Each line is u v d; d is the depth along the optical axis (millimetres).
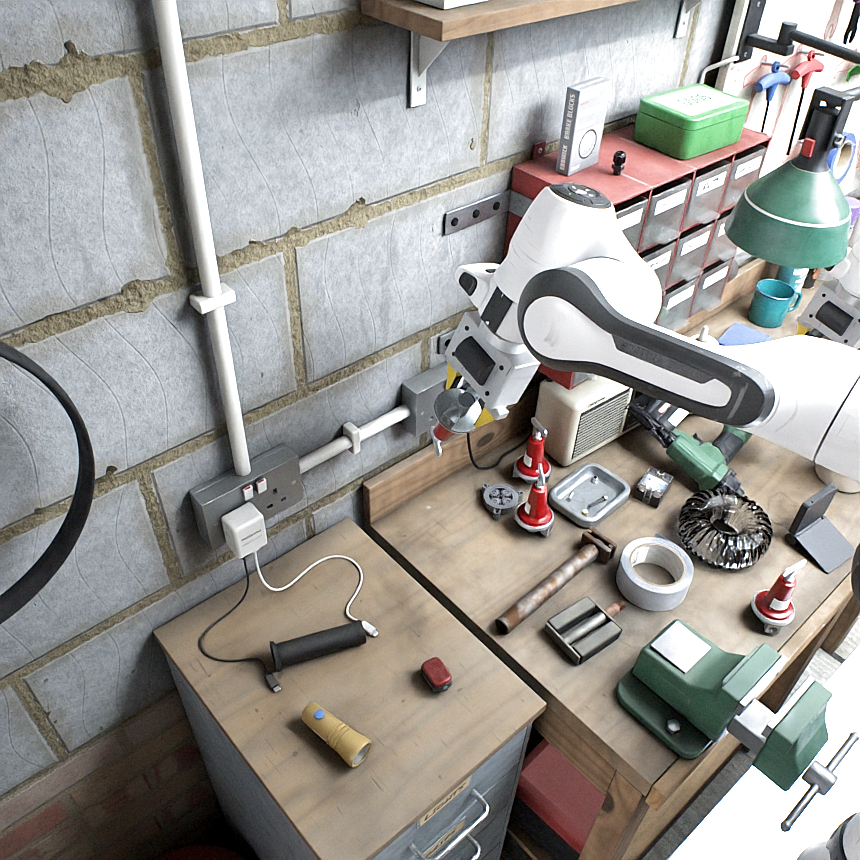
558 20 1022
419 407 1201
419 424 1225
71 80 668
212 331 887
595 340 748
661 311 1358
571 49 1067
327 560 1210
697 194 1166
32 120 664
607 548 1245
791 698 945
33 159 681
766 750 954
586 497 1368
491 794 1140
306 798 938
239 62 762
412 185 1003
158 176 768
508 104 1042
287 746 986
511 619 1148
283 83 806
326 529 1257
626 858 1581
